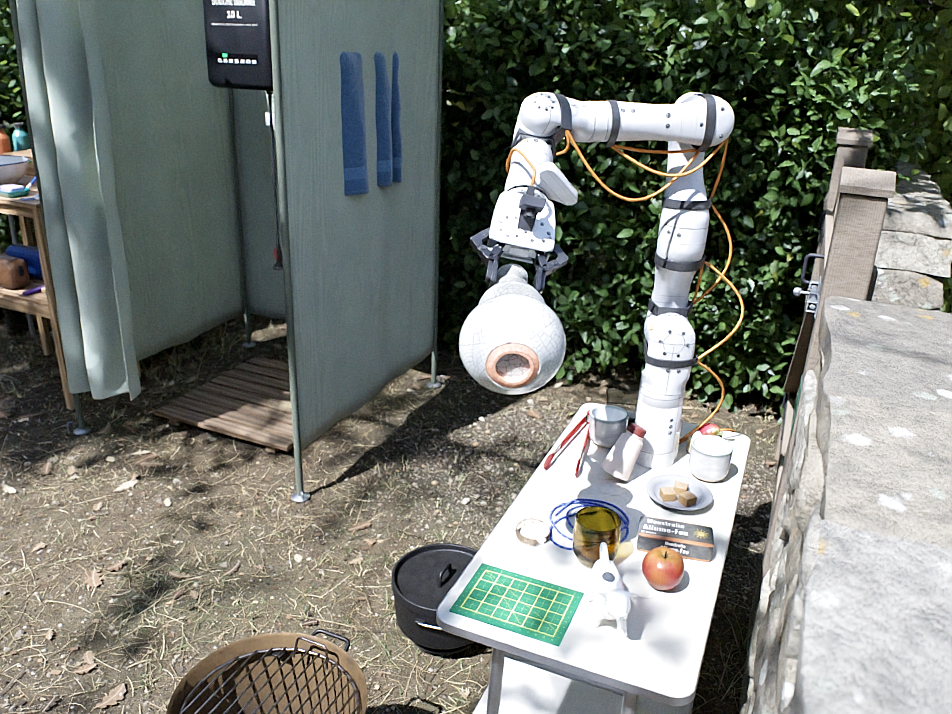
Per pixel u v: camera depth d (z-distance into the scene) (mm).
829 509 875
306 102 2125
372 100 2430
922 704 593
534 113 1292
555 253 1222
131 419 2922
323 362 2458
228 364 3427
